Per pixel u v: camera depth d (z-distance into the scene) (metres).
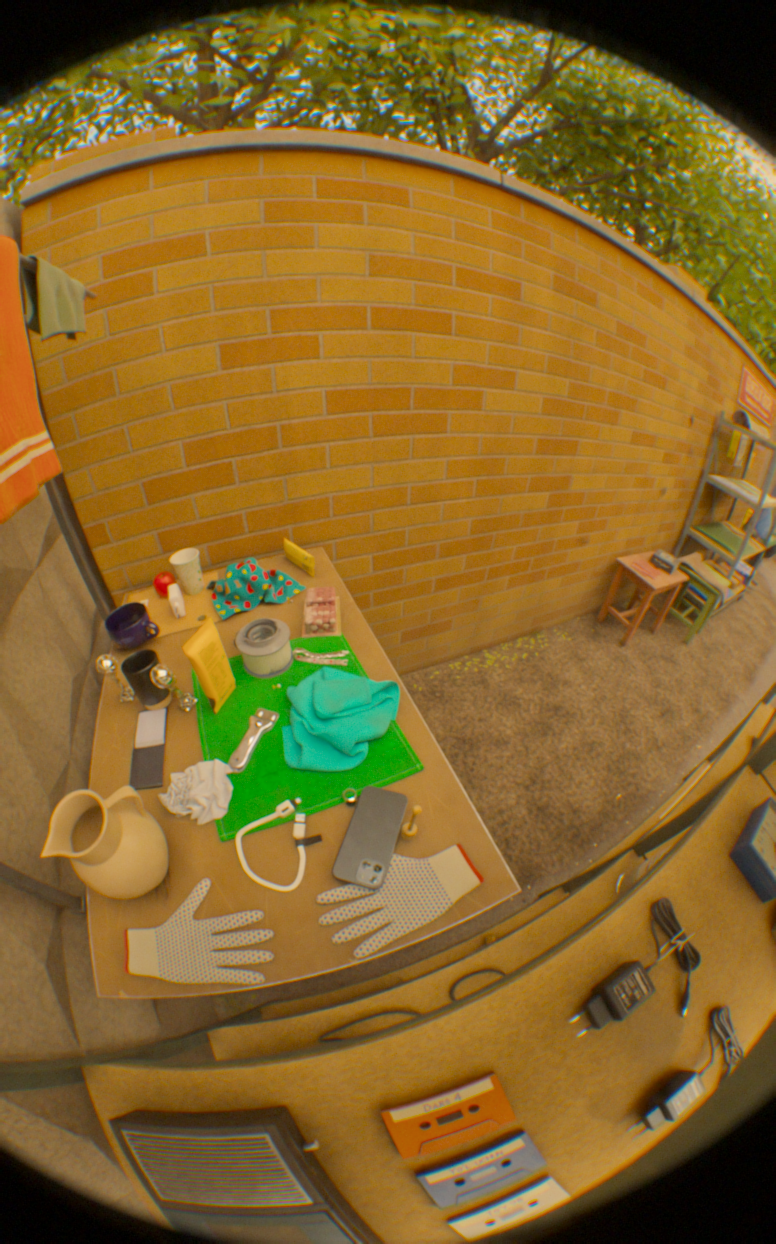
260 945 0.354
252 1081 0.140
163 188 0.347
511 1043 0.160
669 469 1.464
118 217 0.360
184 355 0.668
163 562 0.988
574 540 1.539
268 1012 0.585
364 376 0.846
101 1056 0.132
